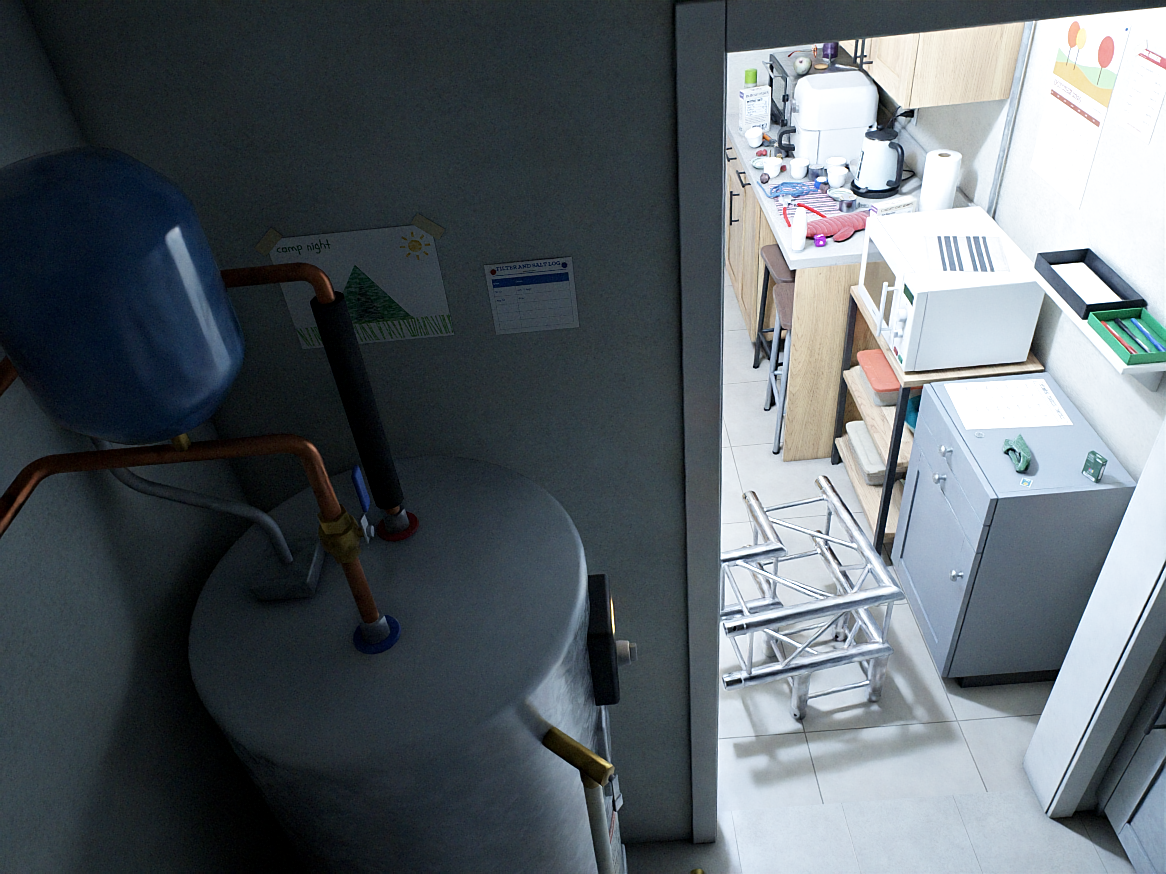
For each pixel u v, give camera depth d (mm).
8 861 898
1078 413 2382
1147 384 2052
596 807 1169
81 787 1026
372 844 1131
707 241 1251
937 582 2605
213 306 811
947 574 2518
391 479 1216
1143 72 2008
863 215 3122
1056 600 2412
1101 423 2310
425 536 1269
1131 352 1959
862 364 3080
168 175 1184
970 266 2483
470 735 1032
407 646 1116
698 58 1095
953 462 2379
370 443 1166
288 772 1049
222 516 1454
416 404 1435
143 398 781
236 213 1221
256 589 1185
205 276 799
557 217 1237
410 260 1271
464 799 1101
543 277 1294
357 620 1156
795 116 3527
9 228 695
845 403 3305
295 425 1456
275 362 1377
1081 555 2300
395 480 1225
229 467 1497
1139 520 1795
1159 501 1723
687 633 1824
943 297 2419
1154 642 1863
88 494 1090
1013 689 2636
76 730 1026
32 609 969
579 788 1301
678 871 2307
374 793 1050
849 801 2412
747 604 2653
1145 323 2055
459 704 1044
